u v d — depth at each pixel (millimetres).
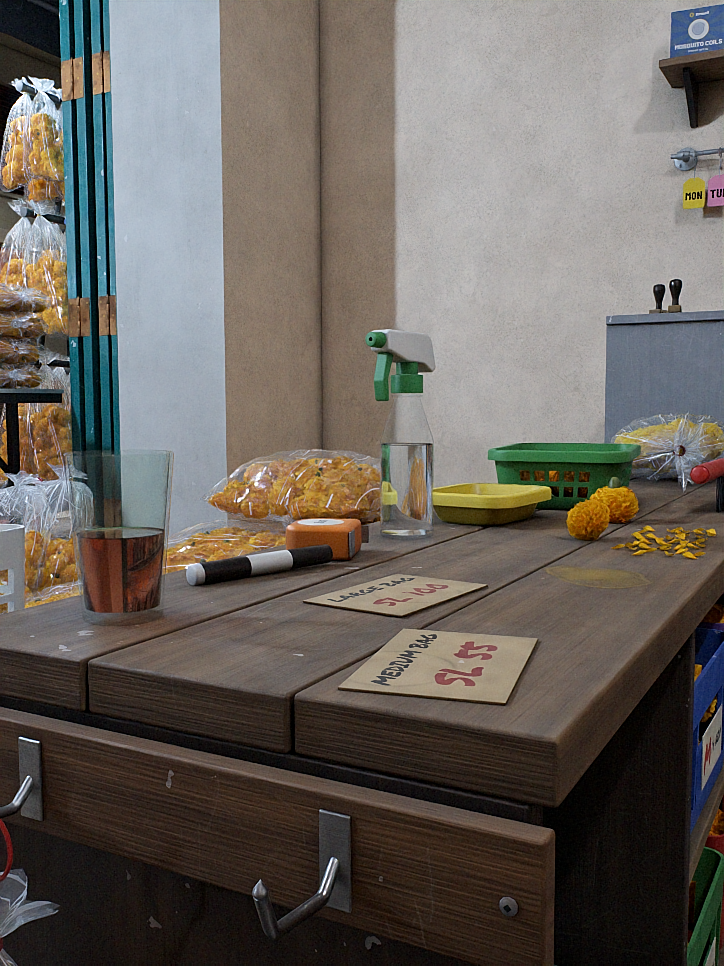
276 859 426
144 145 2567
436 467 2763
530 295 2587
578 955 797
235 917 464
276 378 2709
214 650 515
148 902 491
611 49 2434
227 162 2469
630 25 2407
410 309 2766
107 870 504
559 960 806
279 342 2716
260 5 2574
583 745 410
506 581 710
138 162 2582
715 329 1796
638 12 2395
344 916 411
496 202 2614
